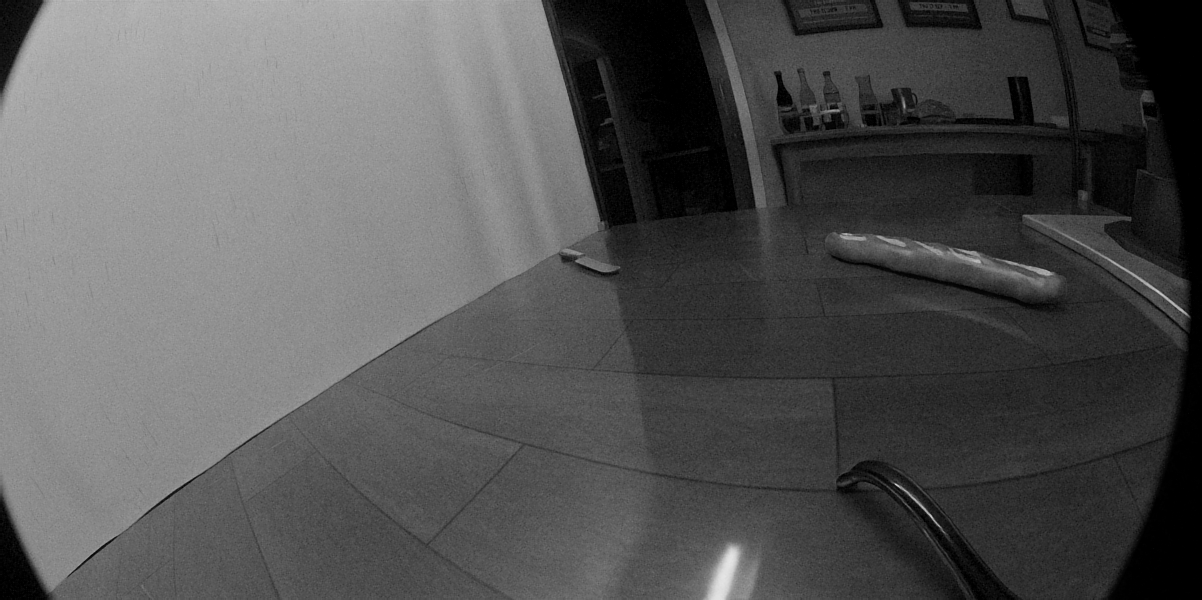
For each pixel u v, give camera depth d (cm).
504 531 12.5
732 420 15.6
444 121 44.5
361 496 15.4
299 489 16.1
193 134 18.0
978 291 16.1
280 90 25.0
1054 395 6.2
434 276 43.7
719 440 14.7
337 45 29.7
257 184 24.5
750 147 154.4
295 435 22.6
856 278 25.0
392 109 37.3
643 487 13.4
